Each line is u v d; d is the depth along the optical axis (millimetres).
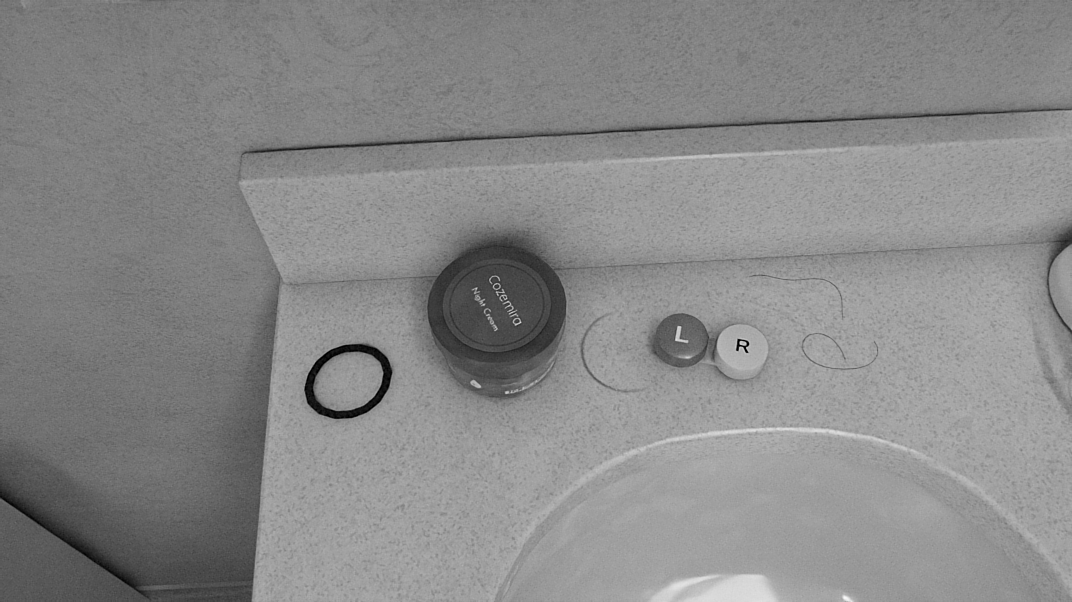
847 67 477
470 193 510
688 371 545
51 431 793
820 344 552
